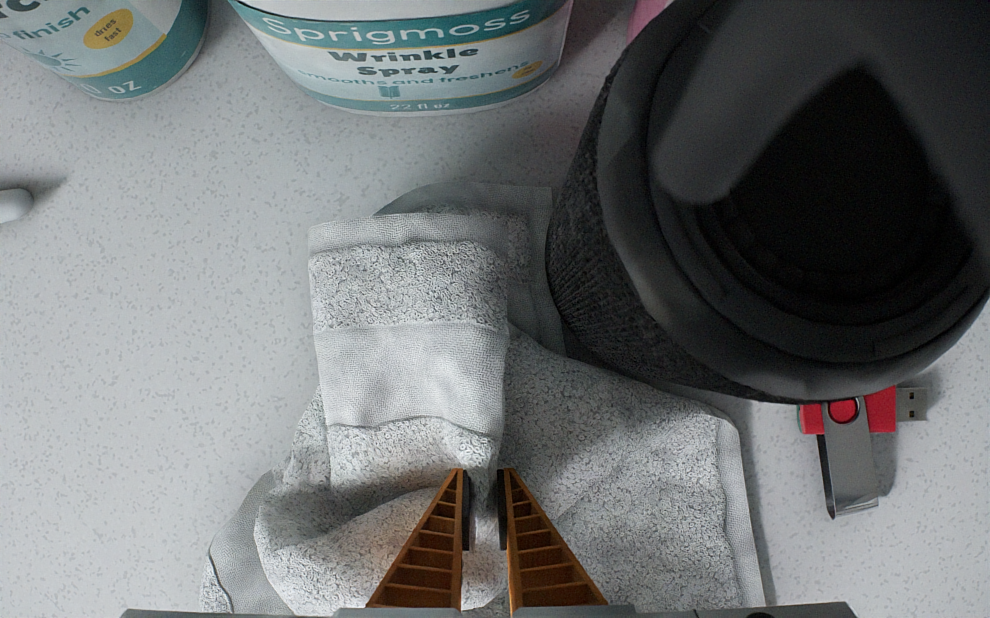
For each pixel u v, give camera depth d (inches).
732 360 5.45
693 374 6.45
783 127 5.46
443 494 9.70
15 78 12.42
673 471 11.95
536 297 12.05
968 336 12.17
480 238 10.43
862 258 5.43
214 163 12.34
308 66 10.11
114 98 12.18
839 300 5.35
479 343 10.05
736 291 5.21
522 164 12.30
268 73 12.38
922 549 12.08
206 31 12.32
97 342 12.28
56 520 12.21
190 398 12.24
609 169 5.56
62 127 12.39
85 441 12.24
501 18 8.69
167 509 12.20
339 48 9.23
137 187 12.34
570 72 12.34
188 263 12.30
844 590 12.08
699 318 5.33
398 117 12.34
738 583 11.91
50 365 12.28
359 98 11.24
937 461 12.12
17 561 12.19
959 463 12.12
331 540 9.82
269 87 12.37
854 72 5.47
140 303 12.29
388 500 10.95
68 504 12.21
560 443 10.76
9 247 12.34
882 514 12.11
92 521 12.20
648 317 5.75
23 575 12.18
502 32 9.12
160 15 10.82
